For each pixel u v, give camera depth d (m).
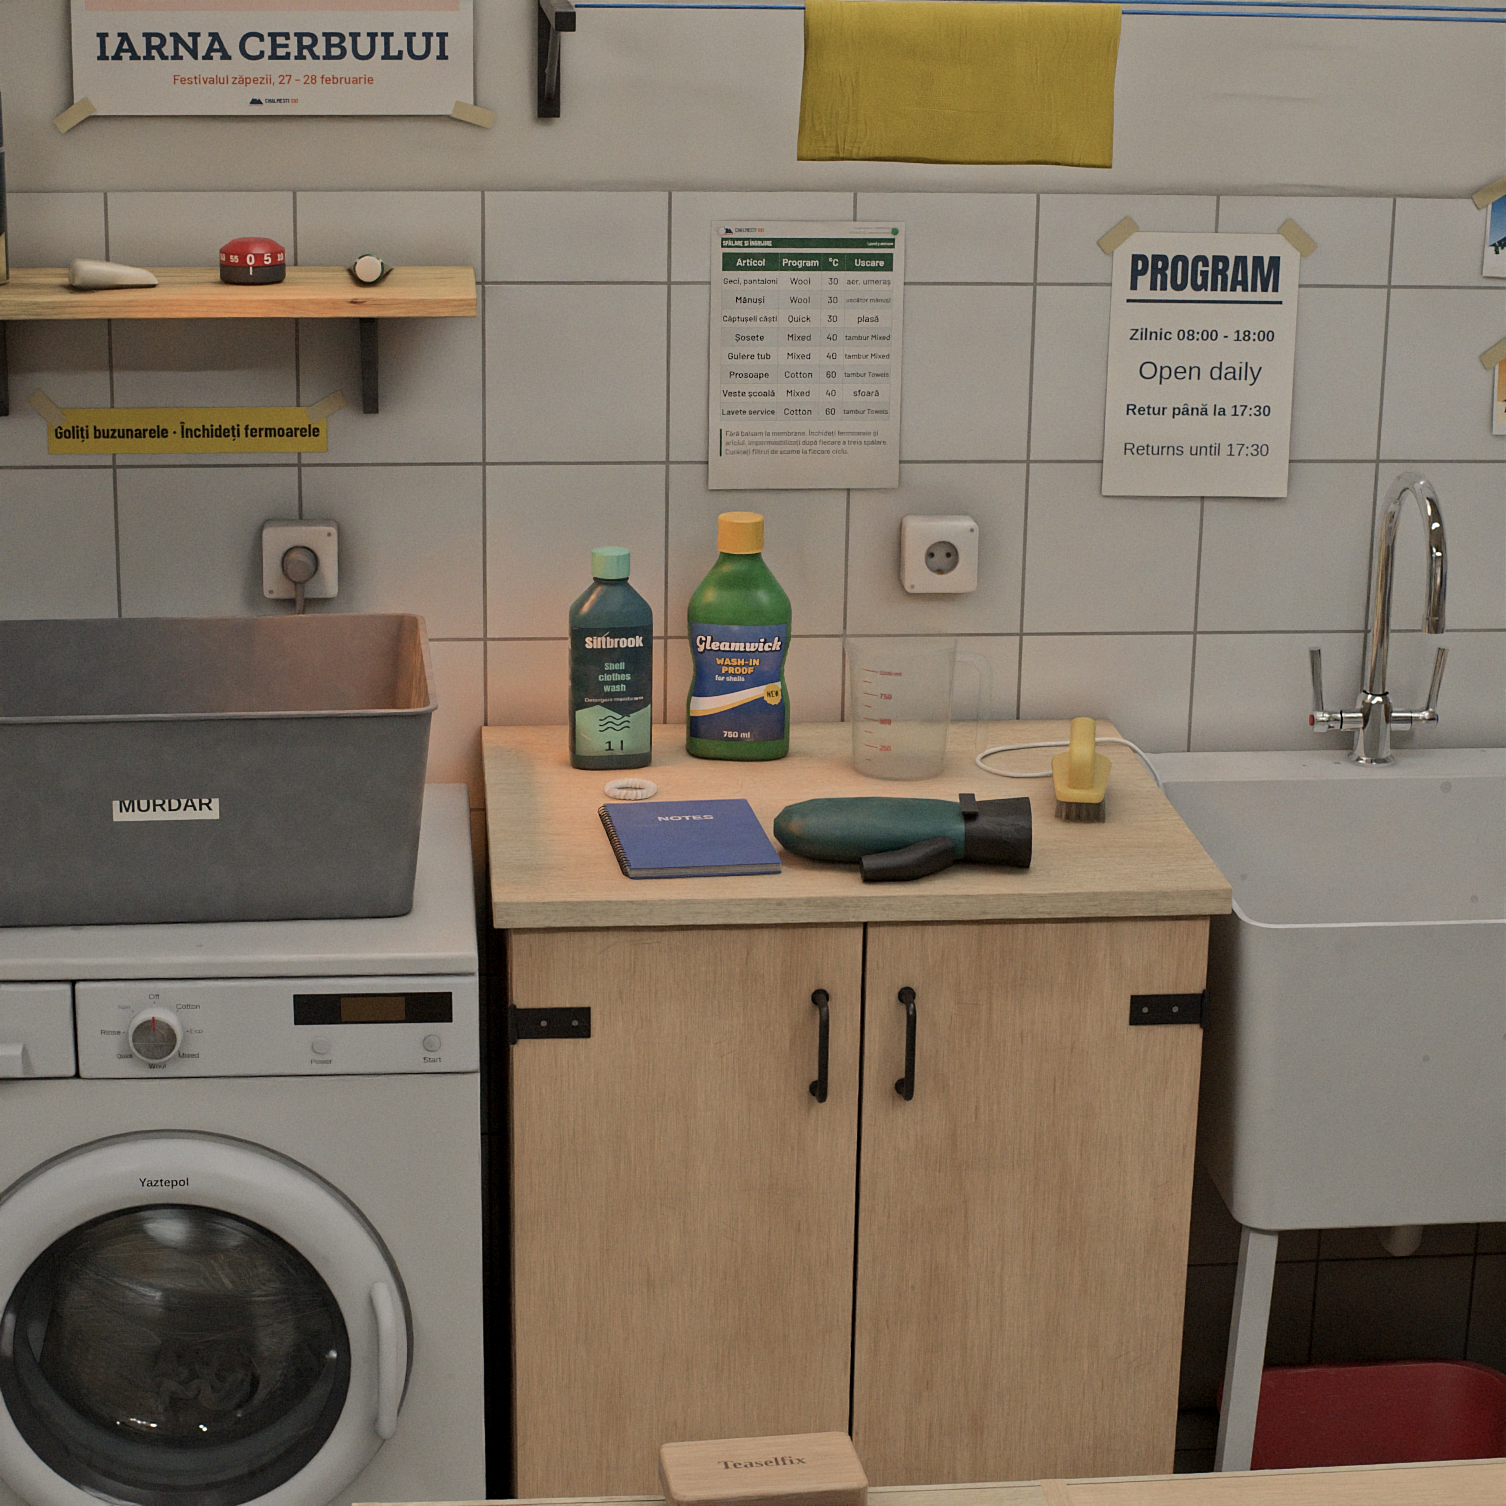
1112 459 3.618
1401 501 3.573
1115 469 3.621
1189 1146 3.231
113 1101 3.081
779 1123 3.178
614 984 3.119
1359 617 3.704
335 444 3.528
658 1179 3.183
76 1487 3.151
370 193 3.454
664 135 3.474
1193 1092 3.214
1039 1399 3.296
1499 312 3.617
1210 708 3.717
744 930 3.117
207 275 3.393
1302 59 3.519
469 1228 3.156
